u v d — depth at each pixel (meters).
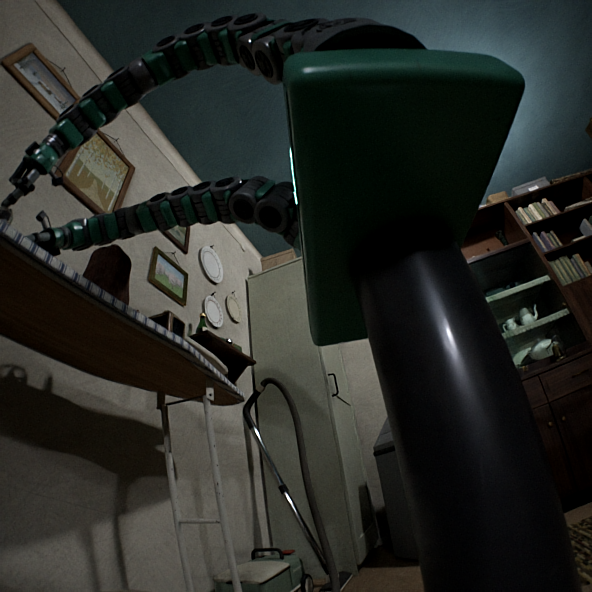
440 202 0.377
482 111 0.268
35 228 0.801
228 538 0.701
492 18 1.249
